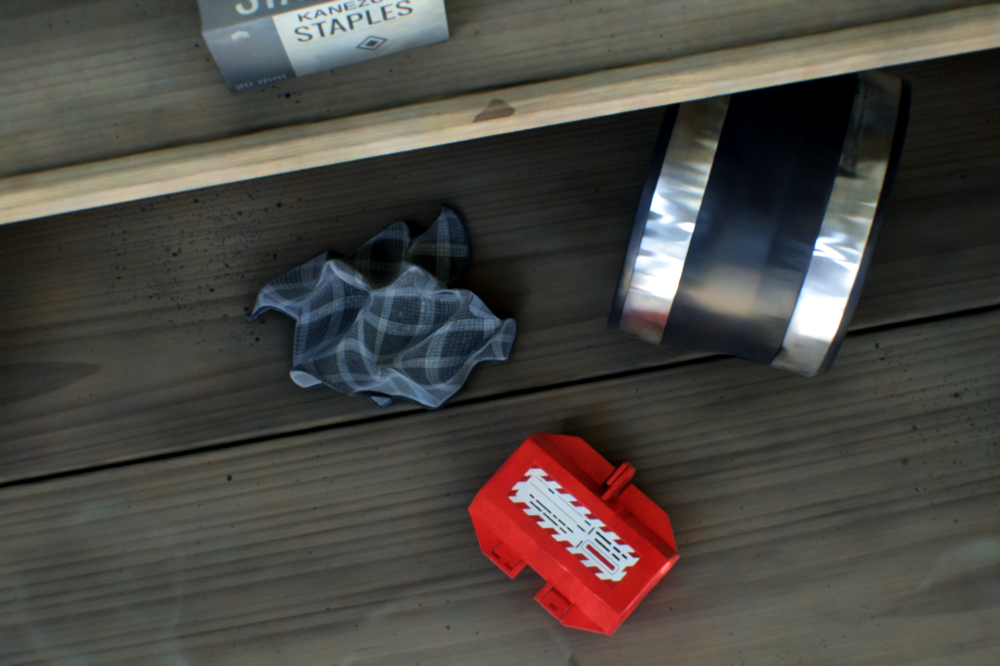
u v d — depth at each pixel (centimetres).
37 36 64.4
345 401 83.8
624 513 78.6
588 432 83.0
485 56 63.5
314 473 83.1
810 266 70.9
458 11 64.0
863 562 81.1
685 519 81.9
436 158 86.5
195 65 63.8
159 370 84.5
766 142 70.5
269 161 63.0
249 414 83.9
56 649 81.6
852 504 81.8
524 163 86.3
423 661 80.8
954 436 82.4
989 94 86.3
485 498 77.8
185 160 61.7
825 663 80.1
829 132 71.0
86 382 84.5
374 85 63.4
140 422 84.0
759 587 81.0
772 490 82.1
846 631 80.4
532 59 63.4
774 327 73.1
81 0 64.6
